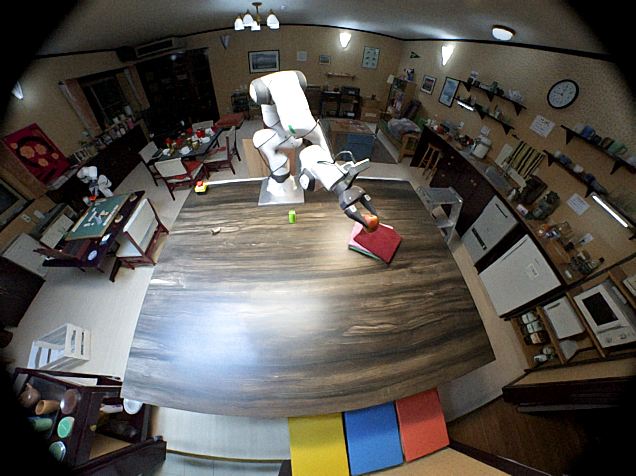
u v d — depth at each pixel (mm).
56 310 1105
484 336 668
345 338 675
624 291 519
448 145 2145
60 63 1131
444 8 1053
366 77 4000
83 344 999
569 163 958
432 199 1401
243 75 3646
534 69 1060
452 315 738
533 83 1127
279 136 838
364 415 720
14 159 888
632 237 571
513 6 612
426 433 643
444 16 1234
